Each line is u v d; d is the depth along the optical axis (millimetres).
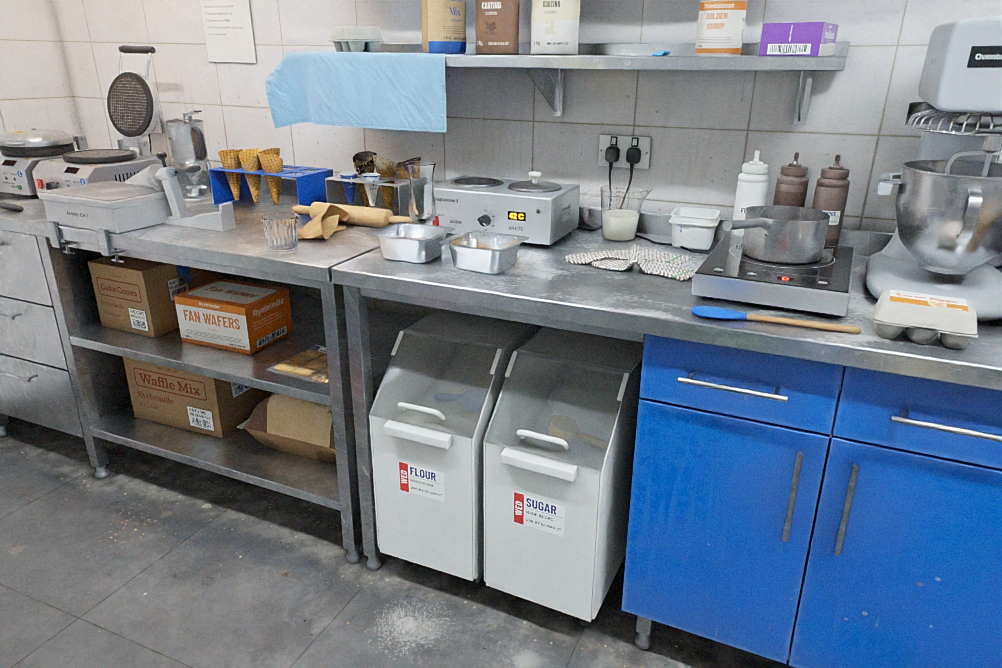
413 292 1614
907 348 1248
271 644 1782
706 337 1360
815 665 1537
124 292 2235
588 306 1445
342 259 1758
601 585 1741
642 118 1957
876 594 1426
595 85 1981
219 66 2501
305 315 2449
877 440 1326
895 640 1442
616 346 1805
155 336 2252
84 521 2242
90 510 2295
